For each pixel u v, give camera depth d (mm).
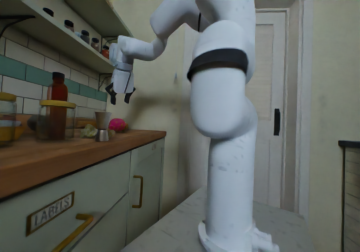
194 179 1316
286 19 1266
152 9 1243
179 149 1163
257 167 1272
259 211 414
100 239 384
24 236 207
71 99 894
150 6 1246
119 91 671
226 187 273
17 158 210
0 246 181
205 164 1317
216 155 293
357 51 1074
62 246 226
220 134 223
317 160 1077
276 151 1255
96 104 1121
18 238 200
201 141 1321
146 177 771
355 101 1064
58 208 258
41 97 721
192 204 434
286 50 1245
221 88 216
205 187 557
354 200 966
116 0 1279
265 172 1272
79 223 309
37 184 213
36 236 224
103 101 1205
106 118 426
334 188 1059
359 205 936
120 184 478
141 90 1229
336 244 1046
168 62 1214
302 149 1073
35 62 687
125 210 524
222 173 278
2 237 183
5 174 175
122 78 653
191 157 1326
